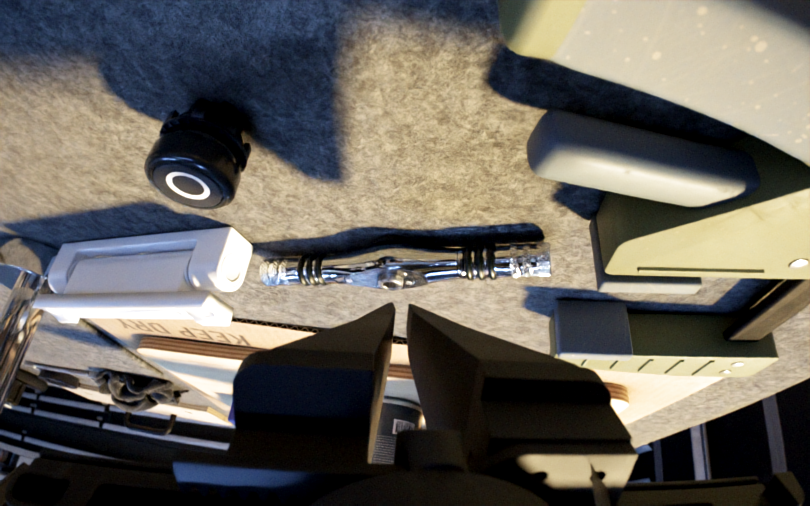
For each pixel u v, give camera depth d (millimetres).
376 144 166
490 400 98
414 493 71
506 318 280
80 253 267
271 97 153
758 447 1375
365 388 97
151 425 1946
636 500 99
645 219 145
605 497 85
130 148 186
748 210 126
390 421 412
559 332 237
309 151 174
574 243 202
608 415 96
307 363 96
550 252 198
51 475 92
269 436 99
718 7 79
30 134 186
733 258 148
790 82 88
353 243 228
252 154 180
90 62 148
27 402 2249
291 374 95
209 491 94
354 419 100
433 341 136
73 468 95
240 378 96
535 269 193
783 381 315
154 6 127
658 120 138
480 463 90
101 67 150
